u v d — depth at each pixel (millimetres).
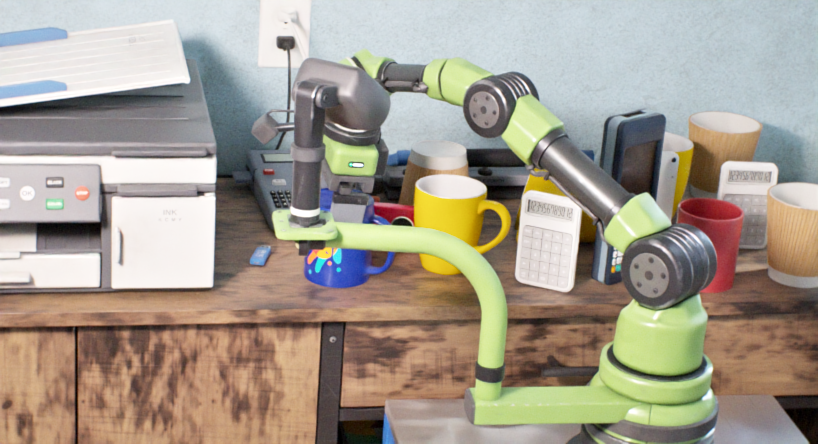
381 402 2085
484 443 1960
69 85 1978
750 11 2483
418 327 2057
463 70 1865
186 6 2329
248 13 2348
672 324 1743
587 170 1791
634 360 1764
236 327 2014
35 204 1908
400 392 2085
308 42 2374
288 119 2346
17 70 2052
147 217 1954
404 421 1998
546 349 2100
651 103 2507
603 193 1778
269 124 1994
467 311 2037
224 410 2050
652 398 1755
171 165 1945
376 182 2259
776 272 2165
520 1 2413
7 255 1933
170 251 1974
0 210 1901
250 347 2026
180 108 2058
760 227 2257
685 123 2529
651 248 1729
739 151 2391
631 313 1760
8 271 1950
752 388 2175
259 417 2062
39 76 2021
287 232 1653
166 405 2034
